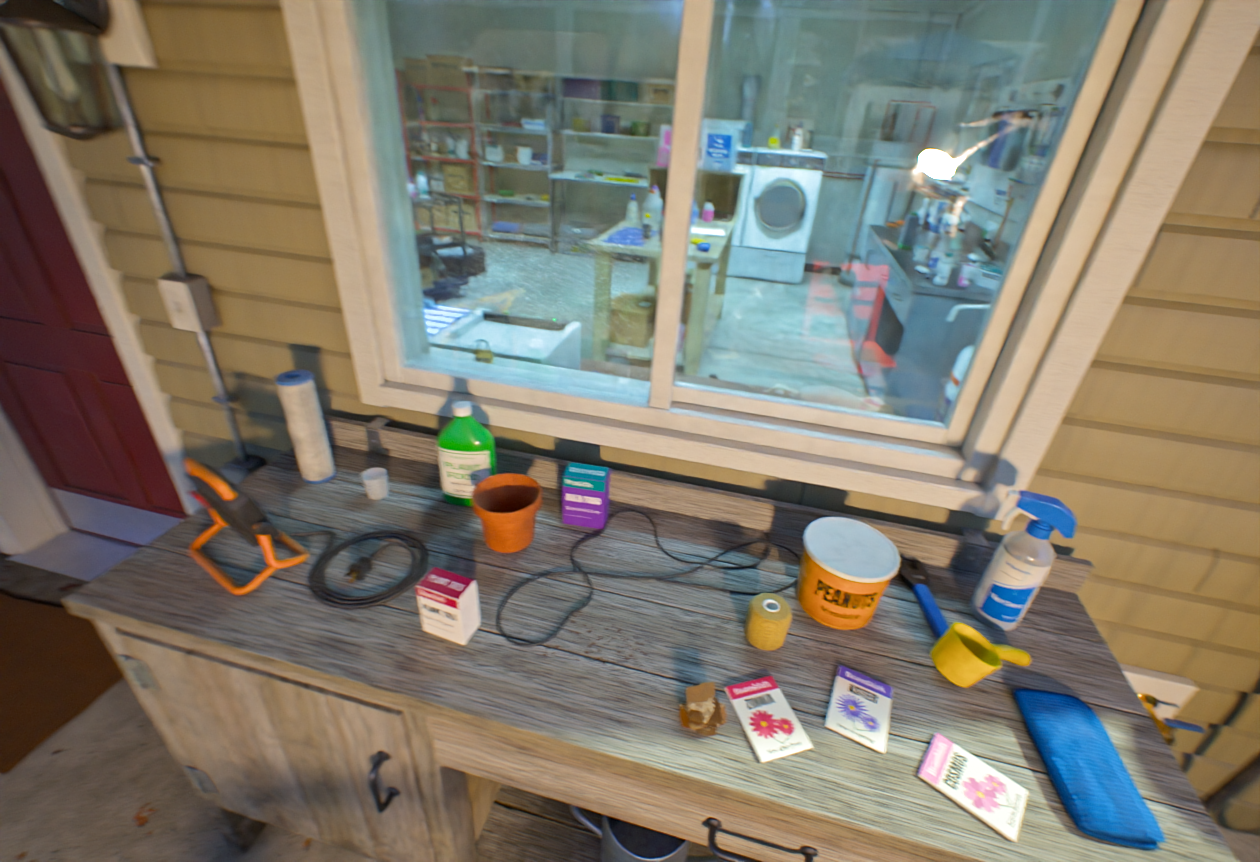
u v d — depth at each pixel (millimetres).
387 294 1207
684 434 1183
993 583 956
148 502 2038
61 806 1407
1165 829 710
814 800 714
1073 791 727
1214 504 998
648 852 1212
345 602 935
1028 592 927
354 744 938
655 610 969
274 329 1312
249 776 1109
